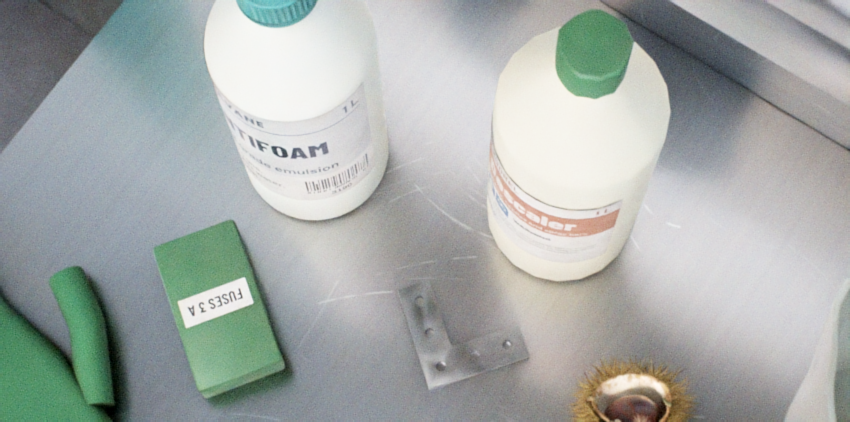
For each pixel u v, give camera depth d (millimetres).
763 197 880
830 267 866
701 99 901
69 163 898
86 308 848
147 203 889
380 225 881
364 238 878
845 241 870
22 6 1932
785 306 859
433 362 850
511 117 713
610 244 817
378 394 849
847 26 384
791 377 846
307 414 847
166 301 869
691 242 873
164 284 851
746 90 902
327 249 877
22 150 901
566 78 665
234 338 839
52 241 883
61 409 828
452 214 882
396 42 917
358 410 847
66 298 850
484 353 851
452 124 900
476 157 893
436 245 876
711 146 891
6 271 878
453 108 903
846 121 860
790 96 875
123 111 908
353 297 867
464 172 890
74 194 892
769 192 881
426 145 896
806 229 873
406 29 920
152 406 850
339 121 749
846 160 886
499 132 723
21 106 1888
